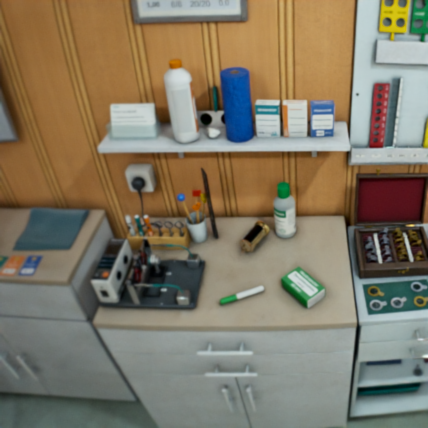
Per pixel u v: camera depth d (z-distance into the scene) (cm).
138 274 113.5
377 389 166.9
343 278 127.8
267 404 138.5
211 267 127.2
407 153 138.0
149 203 142.3
